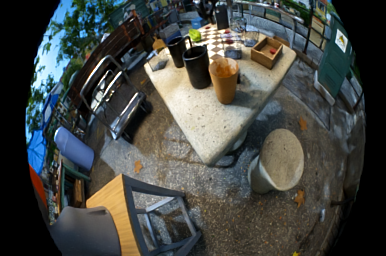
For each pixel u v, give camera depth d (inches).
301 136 30.79
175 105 14.32
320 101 31.52
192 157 41.64
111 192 11.98
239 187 32.22
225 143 10.43
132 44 71.09
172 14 124.97
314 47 45.08
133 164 47.56
